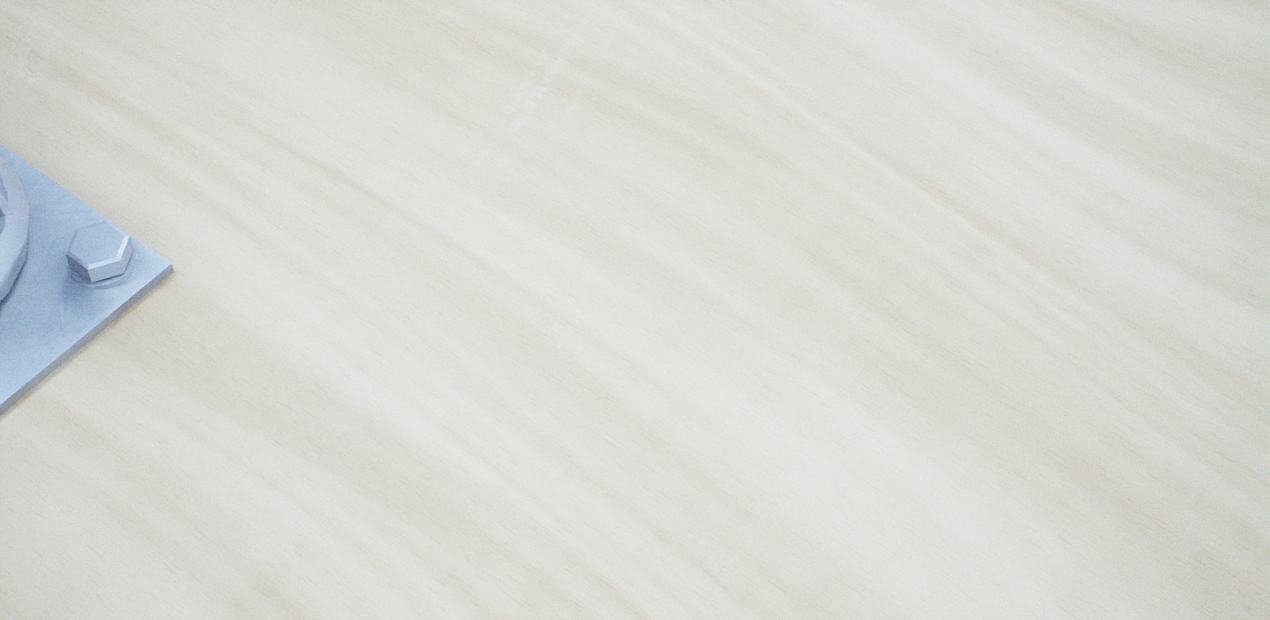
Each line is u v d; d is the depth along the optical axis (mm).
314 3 560
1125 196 520
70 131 532
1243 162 527
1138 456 473
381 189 521
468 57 548
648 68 546
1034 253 509
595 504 465
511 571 455
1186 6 560
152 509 464
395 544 459
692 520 463
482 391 484
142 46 550
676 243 510
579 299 500
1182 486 468
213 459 472
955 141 531
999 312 498
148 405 481
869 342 492
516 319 496
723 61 547
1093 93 541
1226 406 482
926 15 558
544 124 534
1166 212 517
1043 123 534
